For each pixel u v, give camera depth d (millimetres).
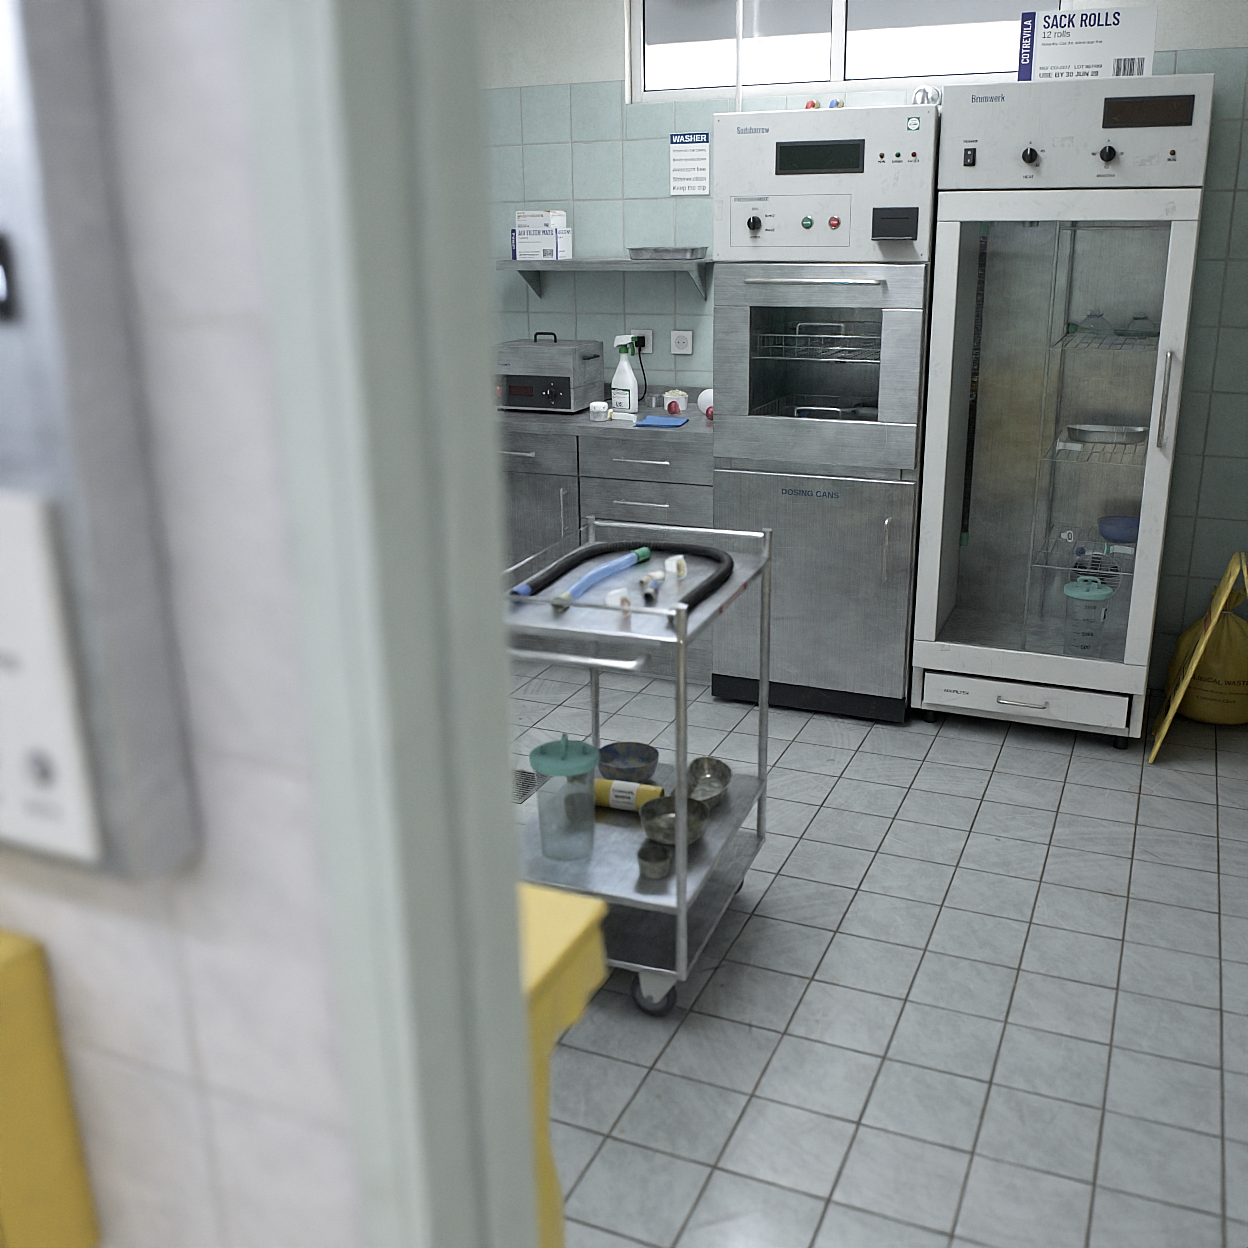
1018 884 3030
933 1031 2488
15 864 1008
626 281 4601
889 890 3015
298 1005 918
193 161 740
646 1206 2055
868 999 2595
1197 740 3835
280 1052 942
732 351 3808
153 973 976
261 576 812
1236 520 3997
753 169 3630
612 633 2268
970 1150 2166
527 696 4280
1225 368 3882
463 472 819
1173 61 3696
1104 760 3713
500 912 965
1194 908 2908
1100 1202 2042
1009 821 3346
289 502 769
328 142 686
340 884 847
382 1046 877
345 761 812
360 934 853
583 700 4238
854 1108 2276
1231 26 3611
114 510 797
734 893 2745
